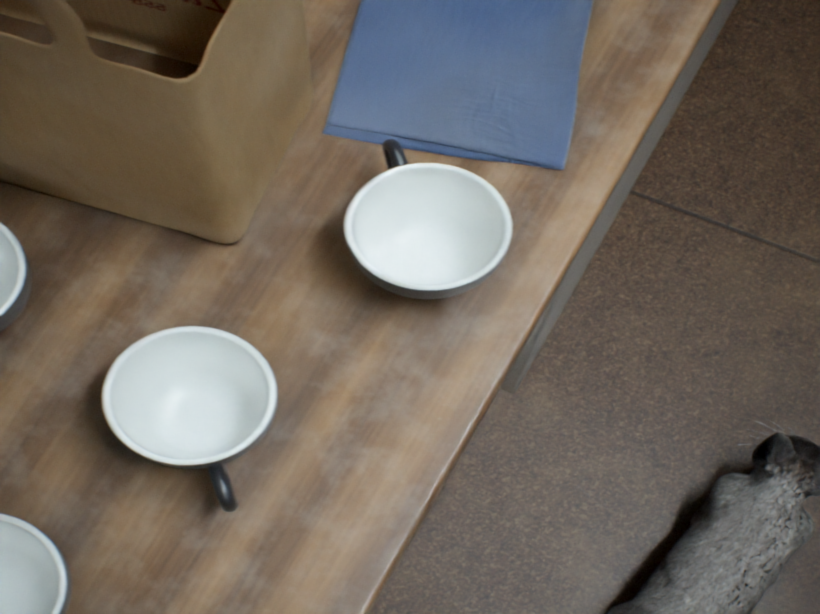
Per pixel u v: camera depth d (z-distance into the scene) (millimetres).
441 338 920
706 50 1754
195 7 898
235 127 812
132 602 858
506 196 955
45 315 919
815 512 1812
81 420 896
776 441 1638
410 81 980
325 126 968
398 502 883
